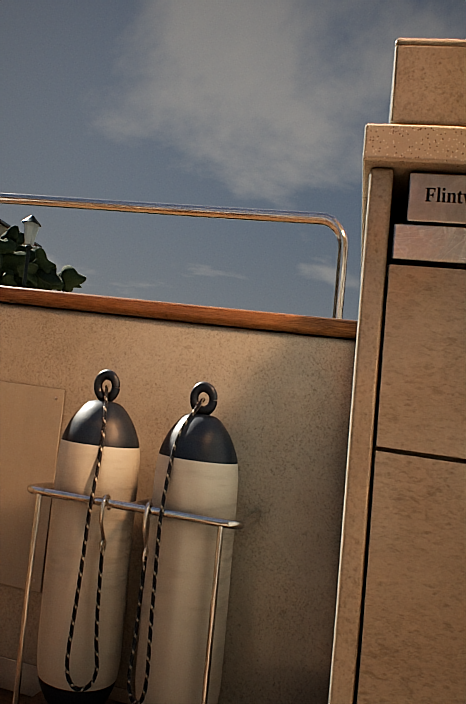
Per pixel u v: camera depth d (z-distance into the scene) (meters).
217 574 1.168
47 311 1.573
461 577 0.730
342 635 0.752
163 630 1.199
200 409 1.297
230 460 1.251
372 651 0.742
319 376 1.408
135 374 1.504
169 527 1.215
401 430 0.763
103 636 1.259
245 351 1.451
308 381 1.412
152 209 1.639
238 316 1.449
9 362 1.580
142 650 1.230
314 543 1.370
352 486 0.768
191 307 1.478
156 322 1.508
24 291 1.577
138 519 1.462
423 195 0.789
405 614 0.739
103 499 1.219
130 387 1.503
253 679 1.366
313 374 1.411
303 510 1.383
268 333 1.446
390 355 0.776
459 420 0.750
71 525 1.255
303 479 1.390
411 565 0.744
